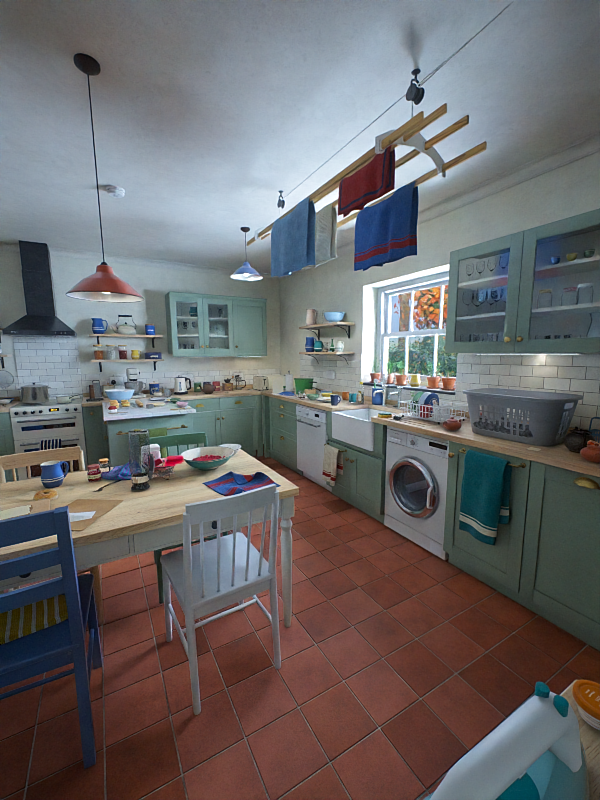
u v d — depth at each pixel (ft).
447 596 6.819
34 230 11.040
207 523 5.113
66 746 4.245
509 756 0.945
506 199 7.931
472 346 7.748
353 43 4.437
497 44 4.463
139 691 4.932
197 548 5.818
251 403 15.651
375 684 5.017
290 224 6.891
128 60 4.674
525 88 5.210
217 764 4.050
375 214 6.542
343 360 13.590
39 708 4.716
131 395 12.463
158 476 6.246
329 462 11.032
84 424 12.524
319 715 4.592
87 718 4.000
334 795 3.760
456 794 0.872
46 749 4.214
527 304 6.701
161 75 4.929
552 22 4.169
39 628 4.104
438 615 6.327
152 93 5.268
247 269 10.809
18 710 4.678
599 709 1.437
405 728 4.427
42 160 7.067
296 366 16.918
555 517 5.781
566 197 6.945
